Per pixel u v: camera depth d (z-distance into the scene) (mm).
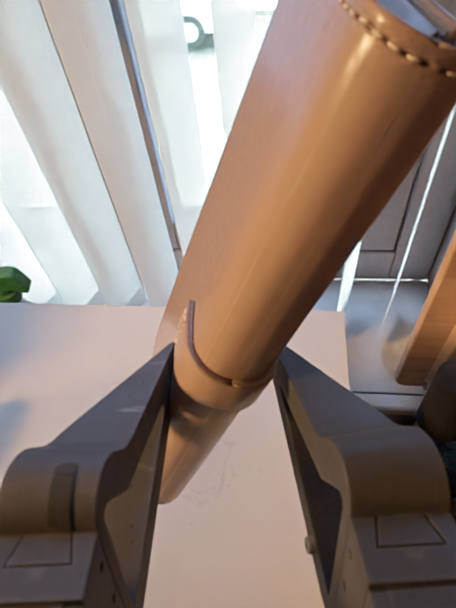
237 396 125
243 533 316
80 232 657
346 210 83
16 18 464
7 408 392
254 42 488
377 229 799
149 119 678
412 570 76
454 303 503
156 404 128
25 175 625
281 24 116
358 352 801
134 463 108
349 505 84
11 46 469
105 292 760
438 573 75
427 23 82
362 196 81
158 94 485
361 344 810
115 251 748
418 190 720
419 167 695
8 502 84
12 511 84
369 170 77
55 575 78
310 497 121
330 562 111
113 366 409
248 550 309
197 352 125
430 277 870
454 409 380
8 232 718
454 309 511
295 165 82
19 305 463
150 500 122
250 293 102
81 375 406
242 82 494
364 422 105
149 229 686
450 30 77
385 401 740
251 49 487
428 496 84
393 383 758
